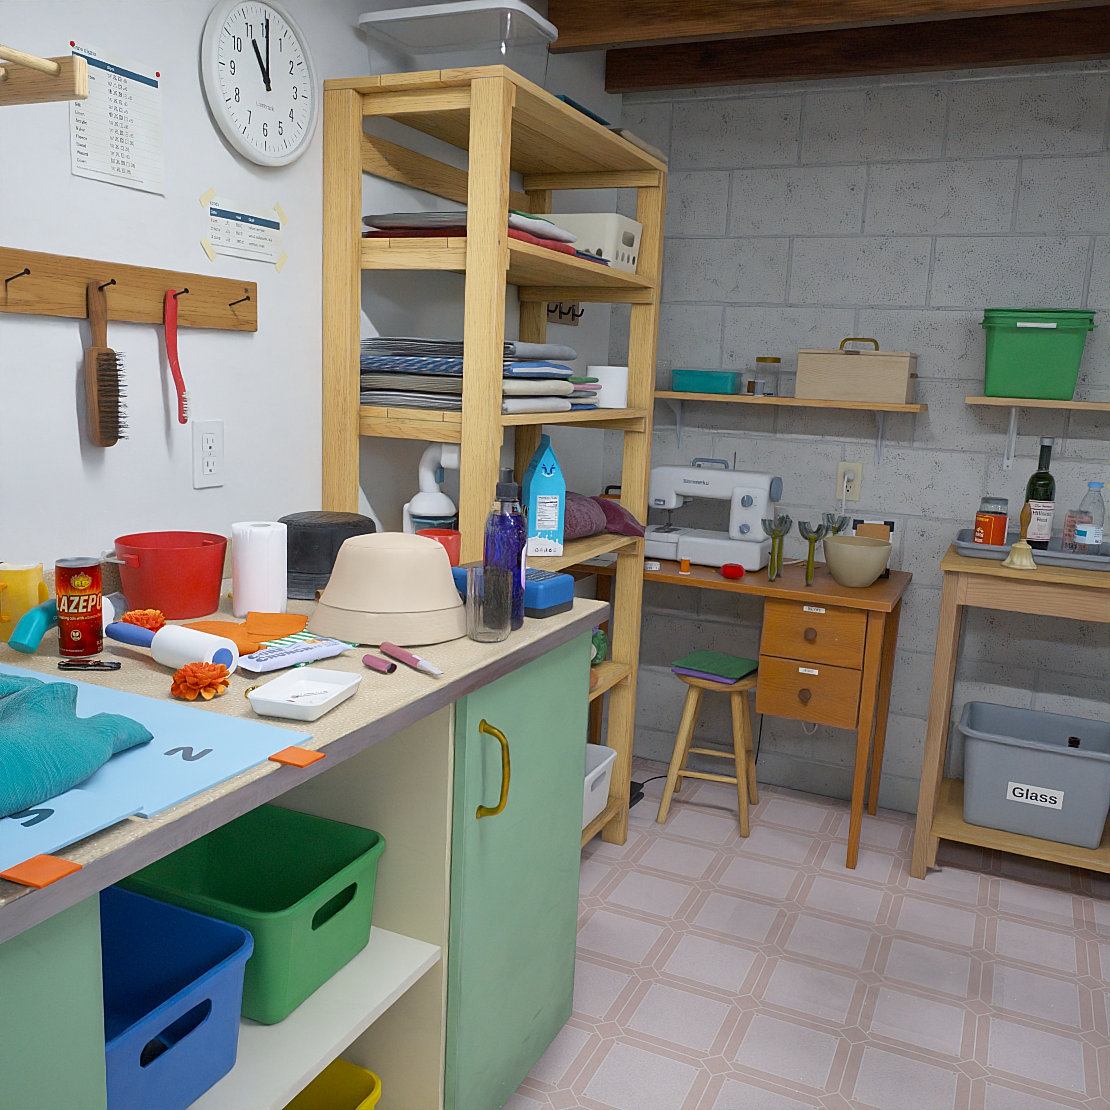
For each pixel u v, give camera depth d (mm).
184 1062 1091
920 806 2704
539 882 1691
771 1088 1900
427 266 1923
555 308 2838
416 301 2287
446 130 2199
